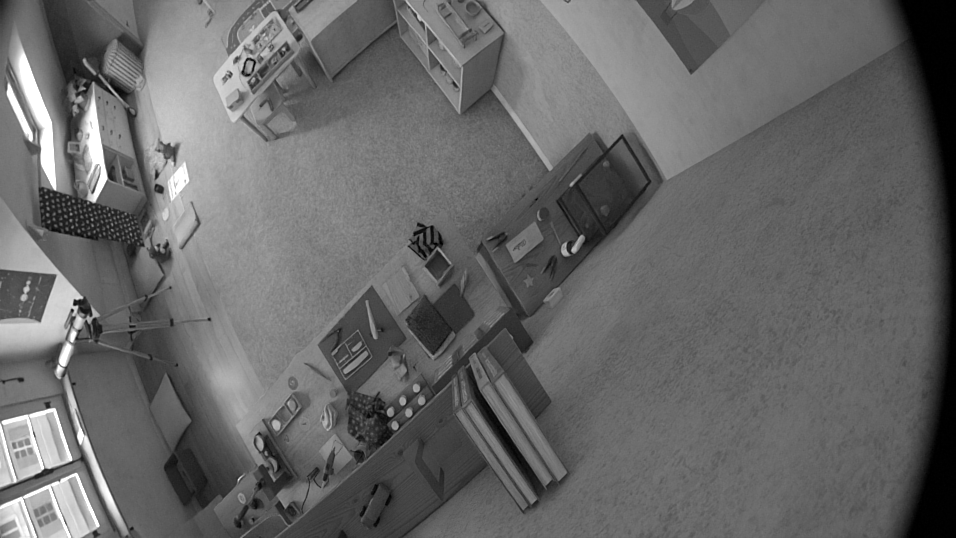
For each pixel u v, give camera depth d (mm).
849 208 247
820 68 434
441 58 2098
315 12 1946
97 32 1825
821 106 433
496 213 2395
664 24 878
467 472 727
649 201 1338
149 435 2121
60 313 1311
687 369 422
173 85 2463
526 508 495
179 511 2007
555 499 458
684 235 770
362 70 2452
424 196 2400
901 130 162
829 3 320
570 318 1093
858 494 97
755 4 530
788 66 532
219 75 1962
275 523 1601
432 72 2390
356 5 1989
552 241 1600
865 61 291
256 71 1918
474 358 686
